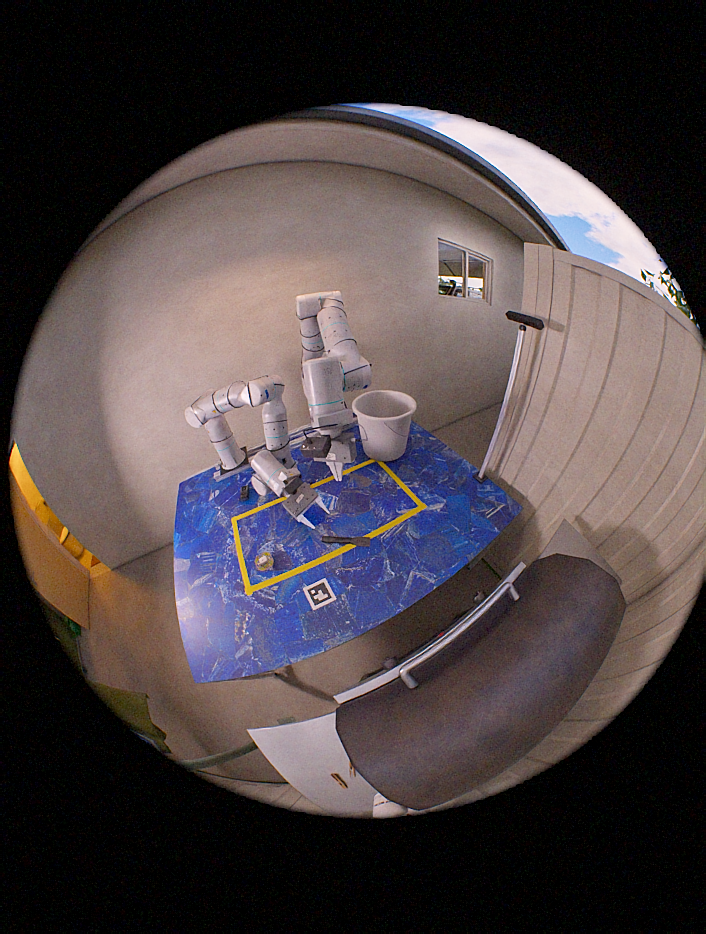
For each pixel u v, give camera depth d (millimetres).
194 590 602
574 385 521
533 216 677
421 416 2299
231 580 661
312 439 553
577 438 574
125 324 521
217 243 585
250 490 1010
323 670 878
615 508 451
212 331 924
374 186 653
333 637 533
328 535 821
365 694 335
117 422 774
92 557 1027
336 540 786
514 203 582
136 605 899
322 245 901
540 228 814
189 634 456
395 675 373
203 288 730
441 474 1028
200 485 1046
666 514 199
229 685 683
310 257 928
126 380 709
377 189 679
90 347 387
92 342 383
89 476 702
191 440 1206
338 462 654
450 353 1977
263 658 456
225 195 345
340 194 652
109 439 767
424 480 1007
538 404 693
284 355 1266
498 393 2928
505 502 870
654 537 247
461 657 310
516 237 1279
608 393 400
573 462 623
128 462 941
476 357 2208
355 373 632
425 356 1851
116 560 1086
